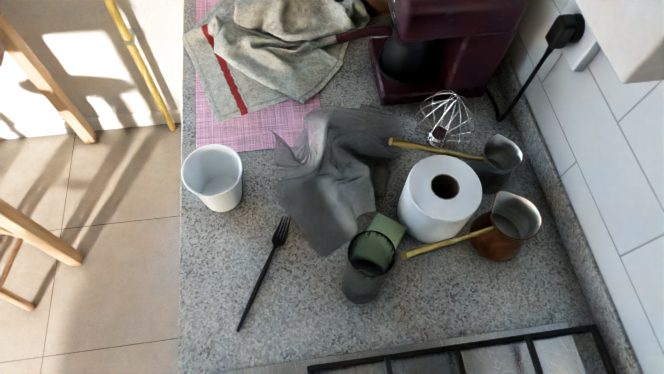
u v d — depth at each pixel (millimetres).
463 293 665
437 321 645
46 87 1491
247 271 671
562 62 668
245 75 839
